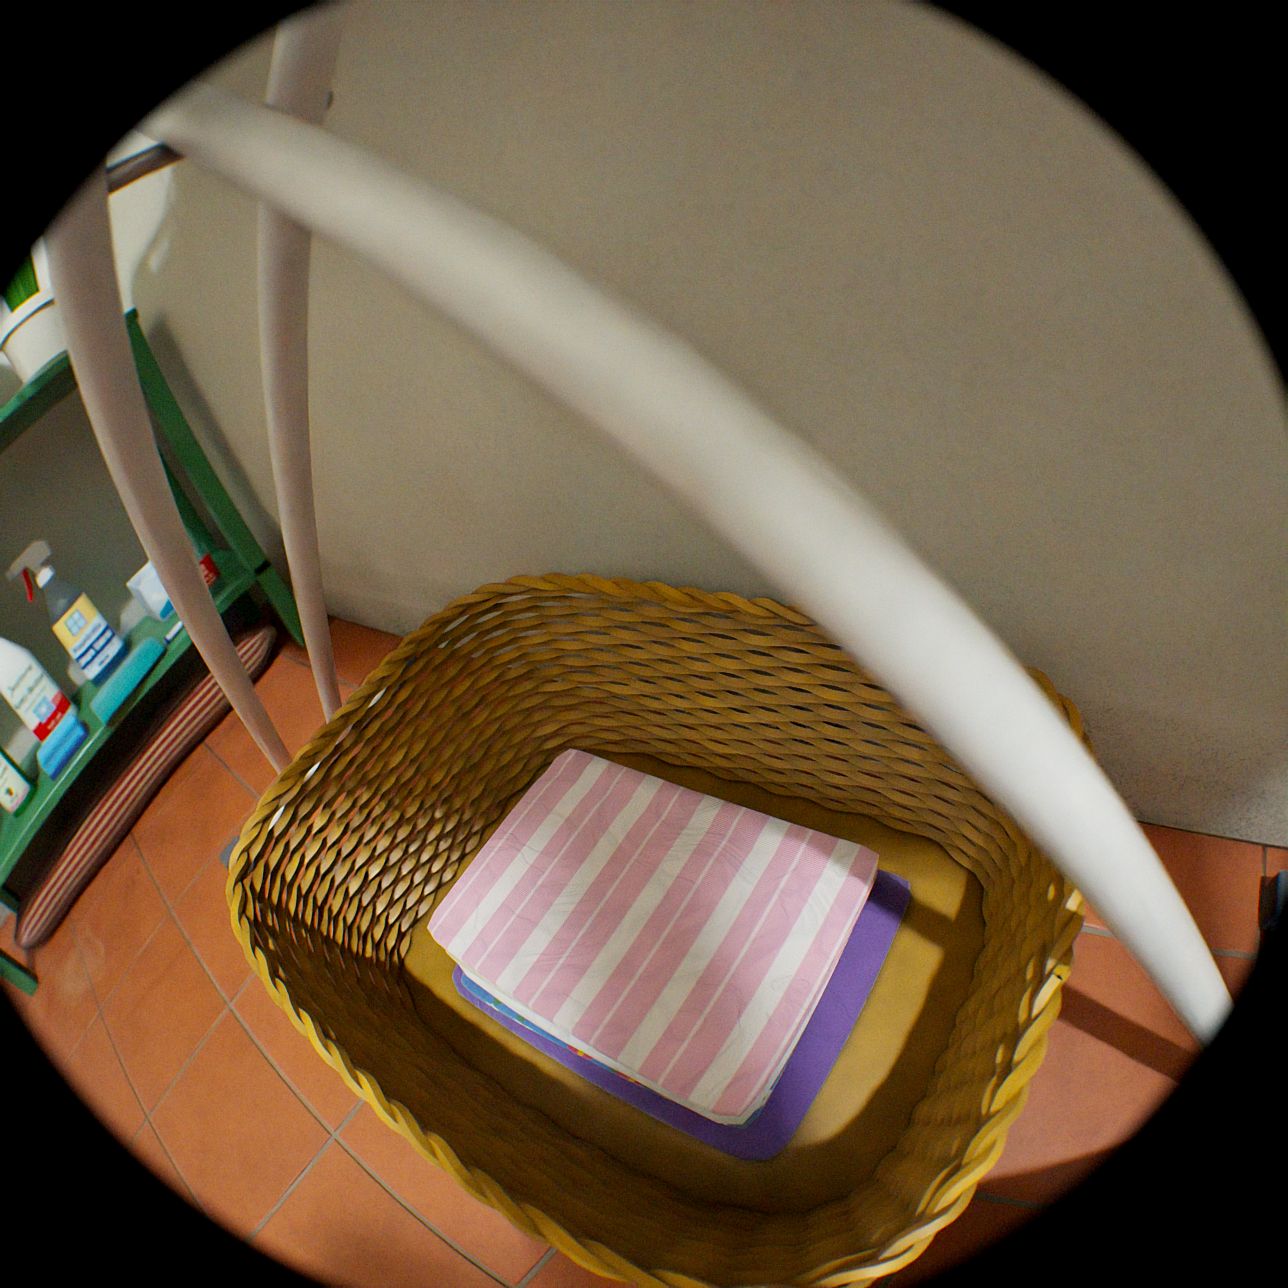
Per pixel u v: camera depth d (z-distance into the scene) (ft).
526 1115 1.073
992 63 0.430
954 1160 0.484
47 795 1.871
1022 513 0.923
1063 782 0.331
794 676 1.320
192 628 0.923
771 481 0.314
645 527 1.478
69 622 2.250
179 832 2.240
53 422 2.233
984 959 1.044
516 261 0.303
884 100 0.568
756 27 0.556
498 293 0.306
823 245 0.802
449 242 0.299
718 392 0.314
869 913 1.253
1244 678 0.770
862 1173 0.840
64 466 2.366
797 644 1.272
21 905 1.801
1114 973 0.931
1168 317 0.538
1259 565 0.642
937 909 1.233
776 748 1.506
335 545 2.529
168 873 2.063
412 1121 0.667
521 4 0.639
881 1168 0.795
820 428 1.051
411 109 0.898
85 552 2.593
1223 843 0.978
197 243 1.536
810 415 1.044
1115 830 0.338
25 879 2.287
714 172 0.792
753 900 1.102
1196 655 0.832
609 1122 1.085
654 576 1.583
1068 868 0.360
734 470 0.316
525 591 1.612
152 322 2.117
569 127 0.827
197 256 1.591
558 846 1.326
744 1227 0.714
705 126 0.733
